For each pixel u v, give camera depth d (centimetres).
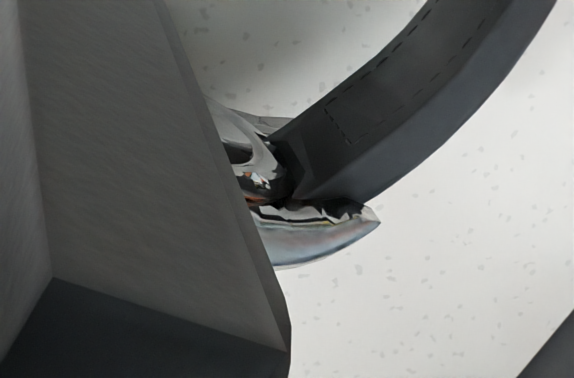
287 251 10.2
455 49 11.2
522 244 15.7
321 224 10.4
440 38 11.6
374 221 10.7
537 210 15.5
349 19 13.6
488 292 16.0
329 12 13.5
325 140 11.7
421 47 11.8
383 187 11.1
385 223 15.1
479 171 15.0
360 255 15.3
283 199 10.8
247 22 13.3
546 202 15.5
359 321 15.8
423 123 10.9
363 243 15.2
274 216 10.3
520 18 10.8
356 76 12.5
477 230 15.5
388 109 11.3
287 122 13.2
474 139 14.7
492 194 15.2
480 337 16.4
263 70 13.7
